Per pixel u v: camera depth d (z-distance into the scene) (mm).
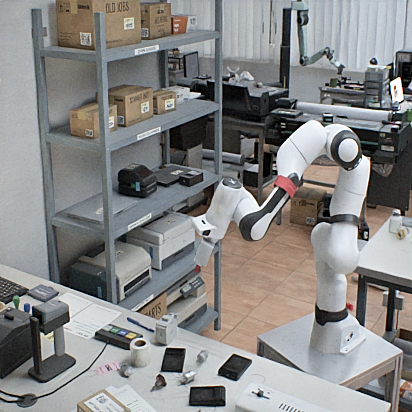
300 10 7574
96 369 2177
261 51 8591
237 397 2037
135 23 3258
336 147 2173
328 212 5765
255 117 6073
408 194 6056
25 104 3164
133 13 3234
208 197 6659
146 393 2058
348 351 2398
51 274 3463
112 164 3805
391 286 3125
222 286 4880
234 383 2104
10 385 2100
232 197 2205
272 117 5892
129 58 3802
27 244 3308
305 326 2578
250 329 4320
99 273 3408
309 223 5932
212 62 9136
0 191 3106
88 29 3051
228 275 5046
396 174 6075
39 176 3313
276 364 2200
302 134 2221
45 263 3440
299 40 7710
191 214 6228
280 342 2473
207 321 4156
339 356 2385
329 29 8017
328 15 7989
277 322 4400
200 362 2206
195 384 2100
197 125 6079
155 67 4034
